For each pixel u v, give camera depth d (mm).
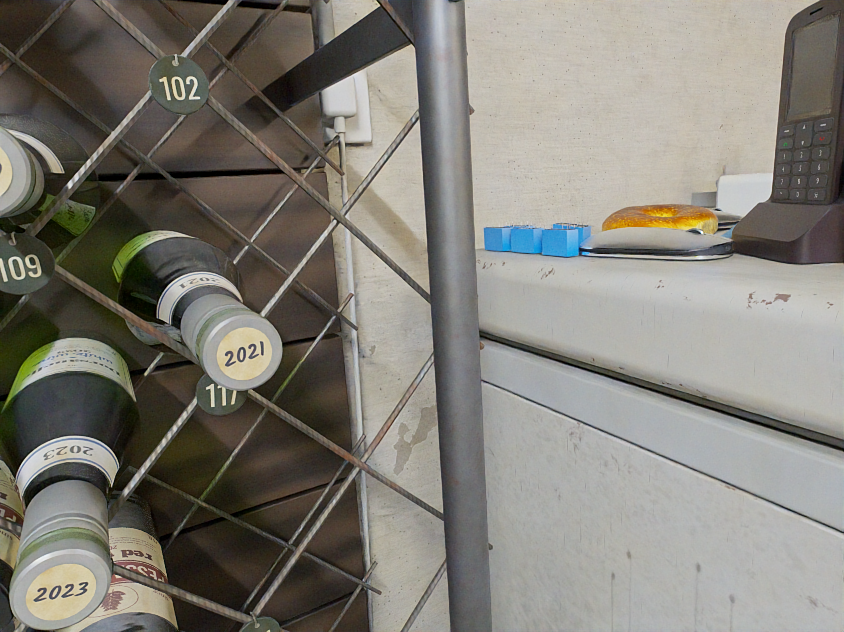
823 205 345
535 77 700
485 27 655
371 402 650
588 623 435
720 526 323
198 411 505
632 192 813
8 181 171
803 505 280
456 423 324
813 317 260
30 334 434
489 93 670
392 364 657
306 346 547
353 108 552
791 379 271
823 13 345
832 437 275
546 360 440
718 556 327
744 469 304
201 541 524
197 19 460
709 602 337
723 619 330
